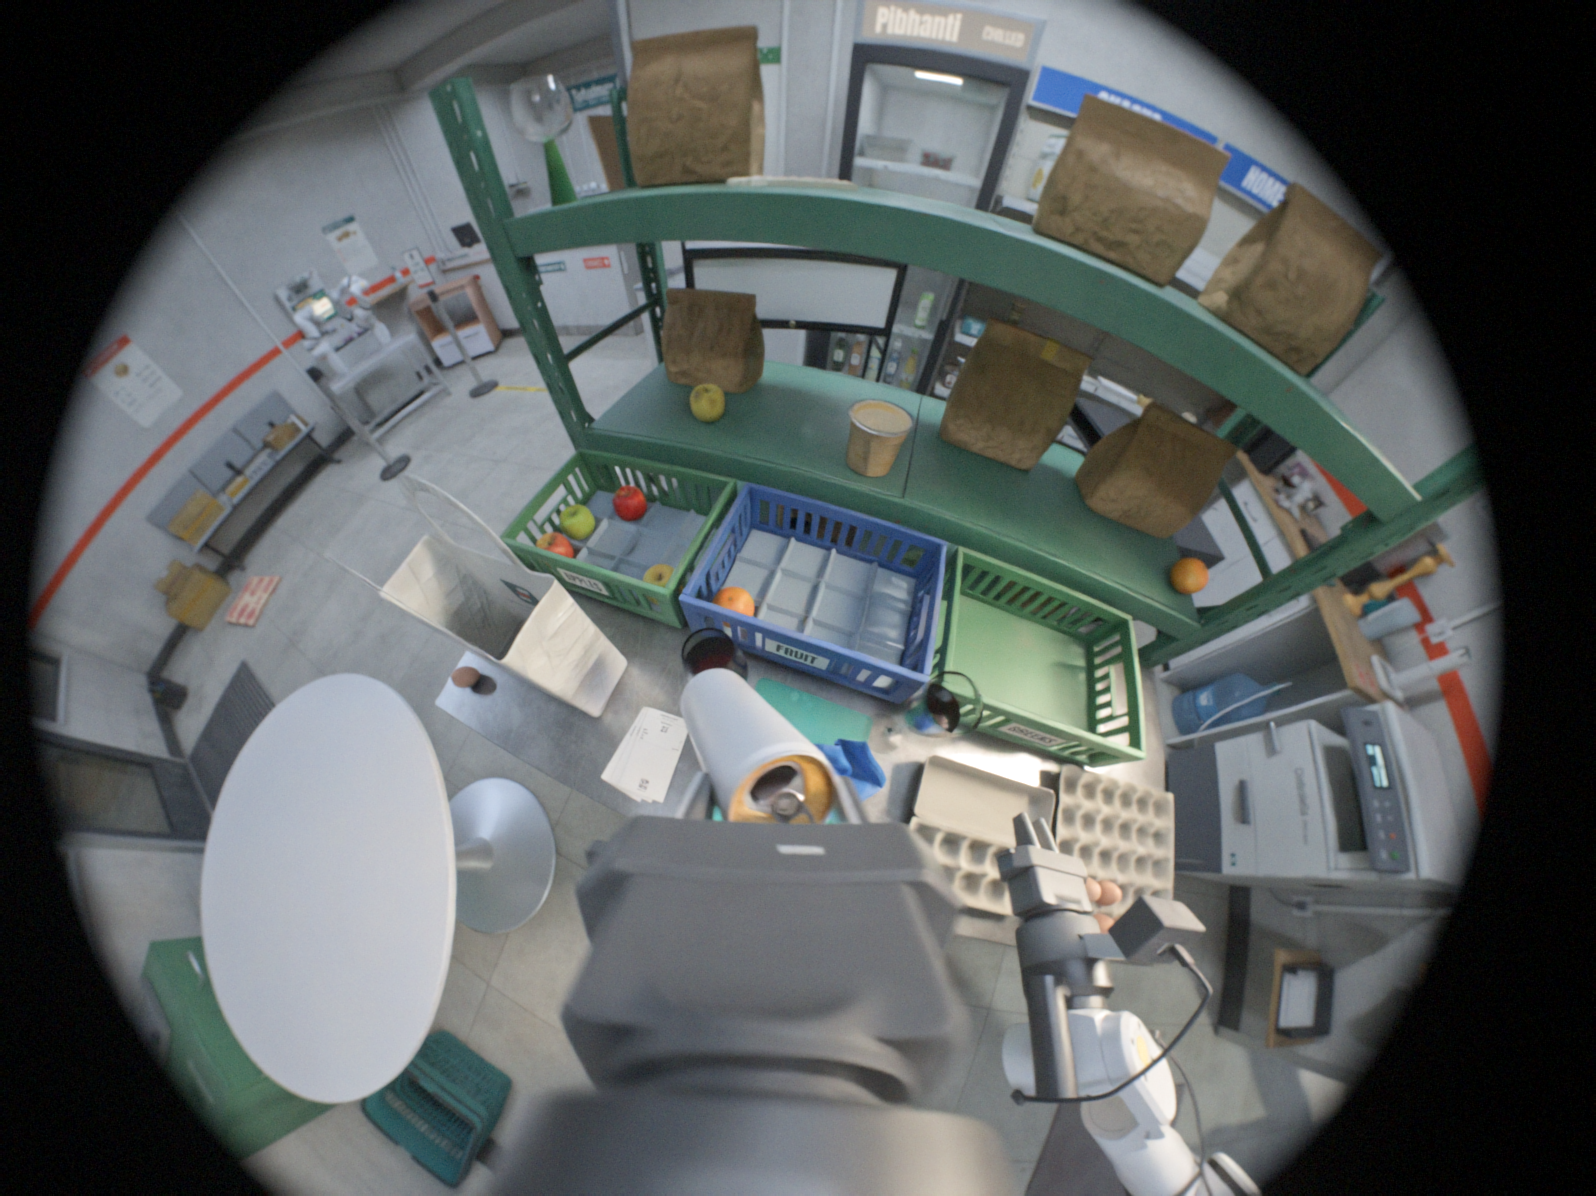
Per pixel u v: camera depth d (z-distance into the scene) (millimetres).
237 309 1118
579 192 2956
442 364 3077
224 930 356
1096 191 229
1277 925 711
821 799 161
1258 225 176
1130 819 479
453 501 296
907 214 247
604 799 527
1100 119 176
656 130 313
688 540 715
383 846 507
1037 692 598
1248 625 1000
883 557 685
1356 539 224
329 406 2172
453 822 1142
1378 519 191
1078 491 639
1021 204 863
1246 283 220
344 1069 302
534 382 2622
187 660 1389
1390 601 544
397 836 519
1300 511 911
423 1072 591
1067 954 229
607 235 332
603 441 696
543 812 1198
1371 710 468
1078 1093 141
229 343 1183
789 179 321
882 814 524
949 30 384
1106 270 212
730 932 70
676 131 314
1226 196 525
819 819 163
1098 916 410
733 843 98
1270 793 730
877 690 579
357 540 1835
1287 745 717
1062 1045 169
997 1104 746
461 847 977
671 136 321
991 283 273
